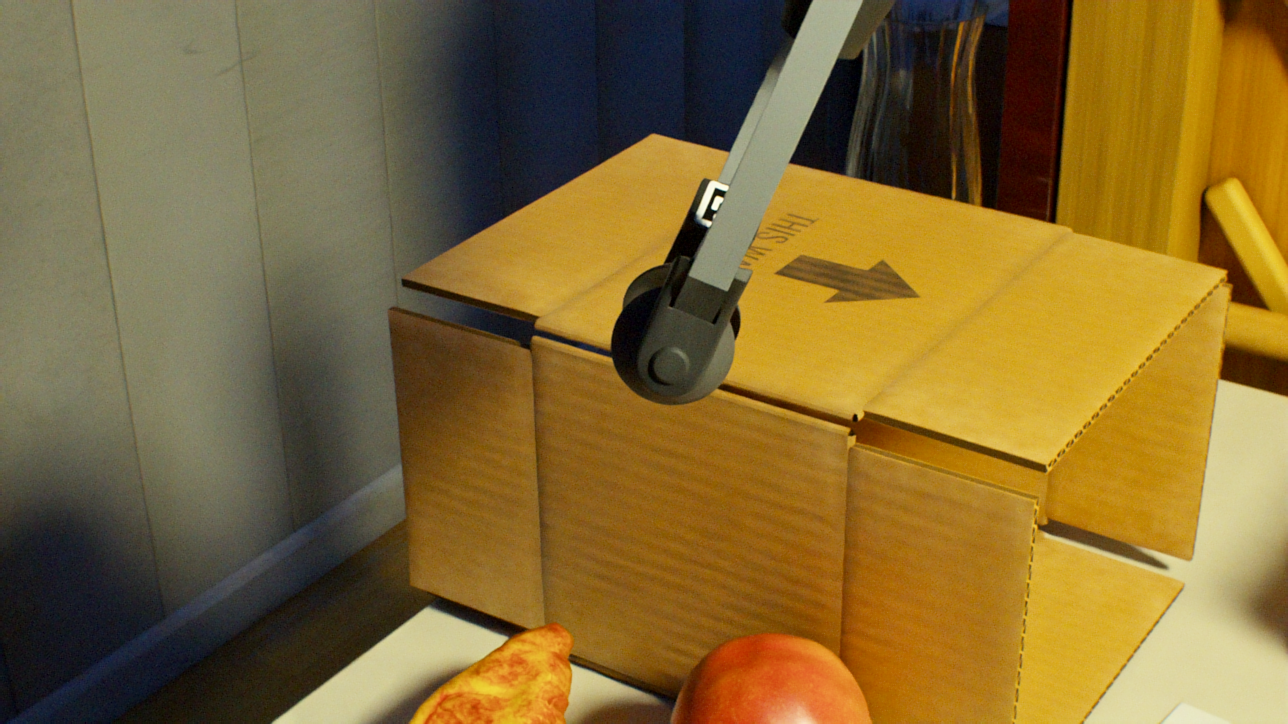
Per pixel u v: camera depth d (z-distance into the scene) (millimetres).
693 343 615
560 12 2355
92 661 1953
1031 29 1087
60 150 1757
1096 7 1062
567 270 813
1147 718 798
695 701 707
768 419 721
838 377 726
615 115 2512
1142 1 1045
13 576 1835
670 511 767
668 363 615
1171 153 1071
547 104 2381
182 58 1855
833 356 741
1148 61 1057
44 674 1900
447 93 2211
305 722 804
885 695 742
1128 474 879
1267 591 878
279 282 2053
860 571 725
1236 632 850
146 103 1831
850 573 728
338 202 2101
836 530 724
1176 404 852
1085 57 1077
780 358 740
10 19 1671
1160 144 1073
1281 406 1031
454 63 2208
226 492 2064
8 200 1720
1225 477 967
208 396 2004
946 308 777
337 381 2175
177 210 1901
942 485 688
